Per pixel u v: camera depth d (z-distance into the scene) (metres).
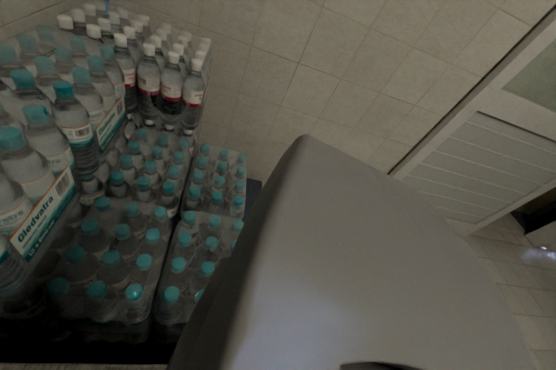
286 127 1.252
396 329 0.051
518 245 2.258
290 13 0.888
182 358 0.091
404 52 0.998
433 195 1.629
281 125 1.242
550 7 0.895
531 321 1.659
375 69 1.045
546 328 1.663
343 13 0.892
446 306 0.059
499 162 1.421
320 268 0.051
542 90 1.137
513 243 2.251
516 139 1.294
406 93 1.131
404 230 0.070
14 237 0.371
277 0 0.859
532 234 2.351
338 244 0.056
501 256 2.048
